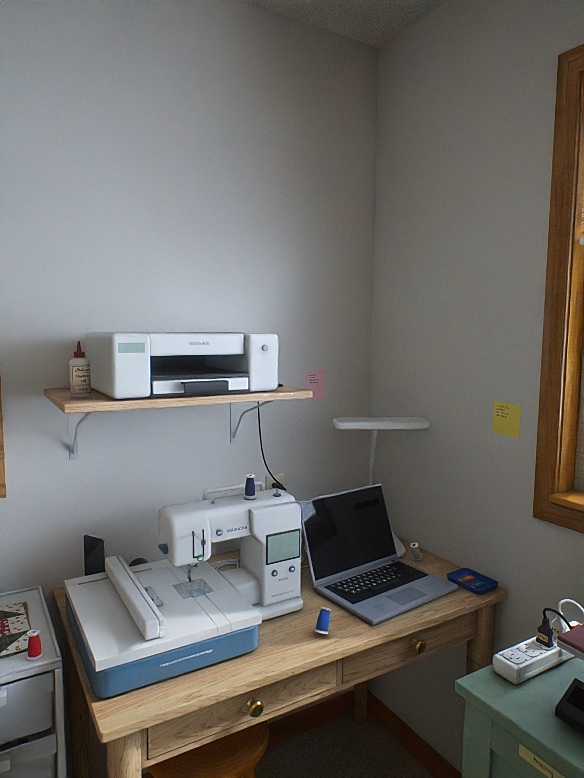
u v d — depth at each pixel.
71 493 1.536
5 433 1.438
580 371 1.399
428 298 1.764
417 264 1.799
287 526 1.384
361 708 2.057
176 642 1.124
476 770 0.951
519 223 1.464
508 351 1.513
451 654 1.751
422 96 1.745
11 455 1.450
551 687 0.950
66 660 1.524
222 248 1.693
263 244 1.762
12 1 1.355
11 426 1.444
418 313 1.806
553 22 1.355
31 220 1.422
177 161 1.597
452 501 1.716
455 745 1.755
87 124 1.467
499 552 1.571
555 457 1.396
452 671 1.751
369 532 1.668
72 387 1.283
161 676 1.112
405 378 1.874
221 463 1.760
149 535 1.662
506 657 0.979
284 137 1.763
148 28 1.522
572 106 1.315
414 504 1.865
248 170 1.712
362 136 1.914
